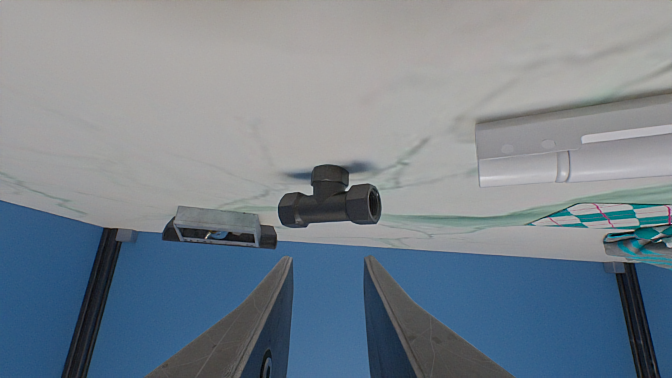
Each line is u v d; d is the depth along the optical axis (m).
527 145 0.144
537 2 0.094
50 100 0.166
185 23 0.110
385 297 0.064
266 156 0.225
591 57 0.115
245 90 0.147
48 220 0.513
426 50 0.116
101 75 0.142
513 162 0.152
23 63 0.136
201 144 0.211
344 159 0.223
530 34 0.106
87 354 0.596
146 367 0.609
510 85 0.133
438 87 0.137
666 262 0.444
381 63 0.124
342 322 0.671
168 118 0.178
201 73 0.137
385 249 0.728
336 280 0.696
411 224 0.442
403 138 0.186
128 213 0.479
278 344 0.067
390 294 0.065
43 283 0.513
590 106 0.144
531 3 0.095
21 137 0.216
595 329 0.725
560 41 0.108
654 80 0.125
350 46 0.116
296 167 0.244
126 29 0.114
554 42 0.109
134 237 0.666
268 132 0.188
